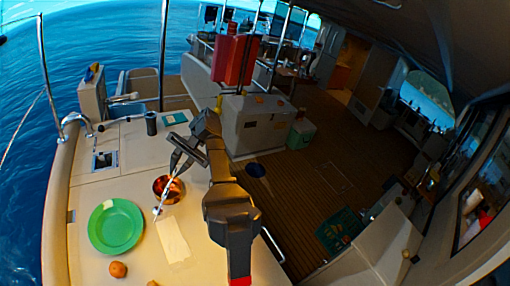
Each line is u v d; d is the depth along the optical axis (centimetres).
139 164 82.8
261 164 247.6
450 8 38.4
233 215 32.7
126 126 99.9
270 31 416.2
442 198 106.7
